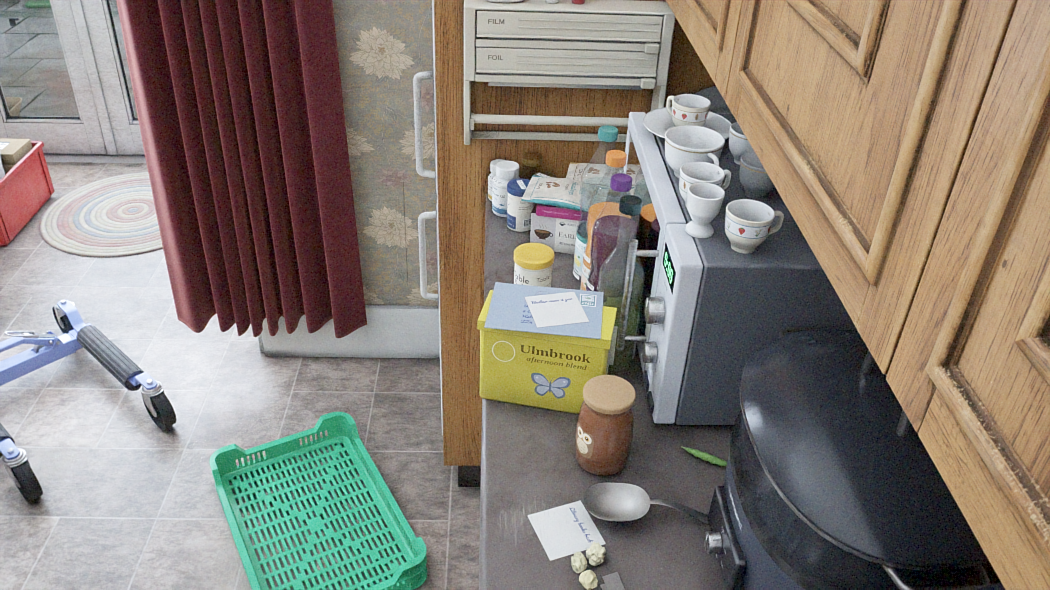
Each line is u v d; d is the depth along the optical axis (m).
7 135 3.880
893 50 0.658
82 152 3.939
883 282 0.669
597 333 1.192
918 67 0.619
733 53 1.097
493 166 1.764
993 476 0.506
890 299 0.657
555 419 1.264
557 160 1.811
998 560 0.510
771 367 0.970
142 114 2.224
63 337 2.685
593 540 1.081
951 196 0.571
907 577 0.809
